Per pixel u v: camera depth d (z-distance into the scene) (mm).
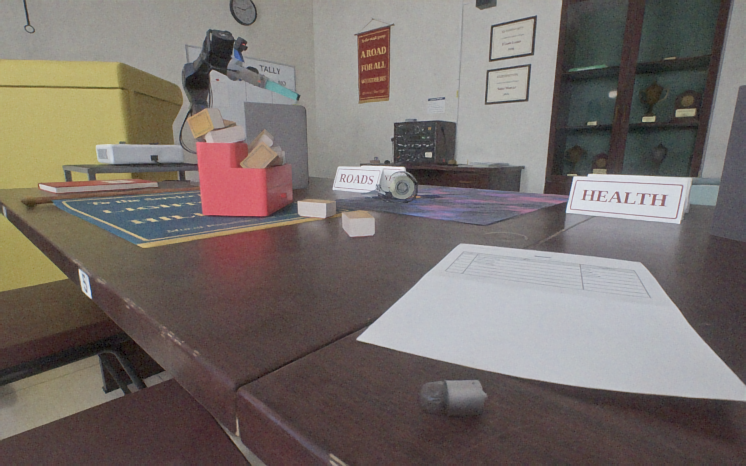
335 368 224
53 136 1936
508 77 3401
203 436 527
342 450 162
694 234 591
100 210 783
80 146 1954
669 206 689
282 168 808
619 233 598
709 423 180
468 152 3776
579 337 260
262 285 360
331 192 1166
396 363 229
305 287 356
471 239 554
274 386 206
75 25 3177
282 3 4543
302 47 4832
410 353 241
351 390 203
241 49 1144
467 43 3606
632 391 192
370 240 545
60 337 822
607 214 747
